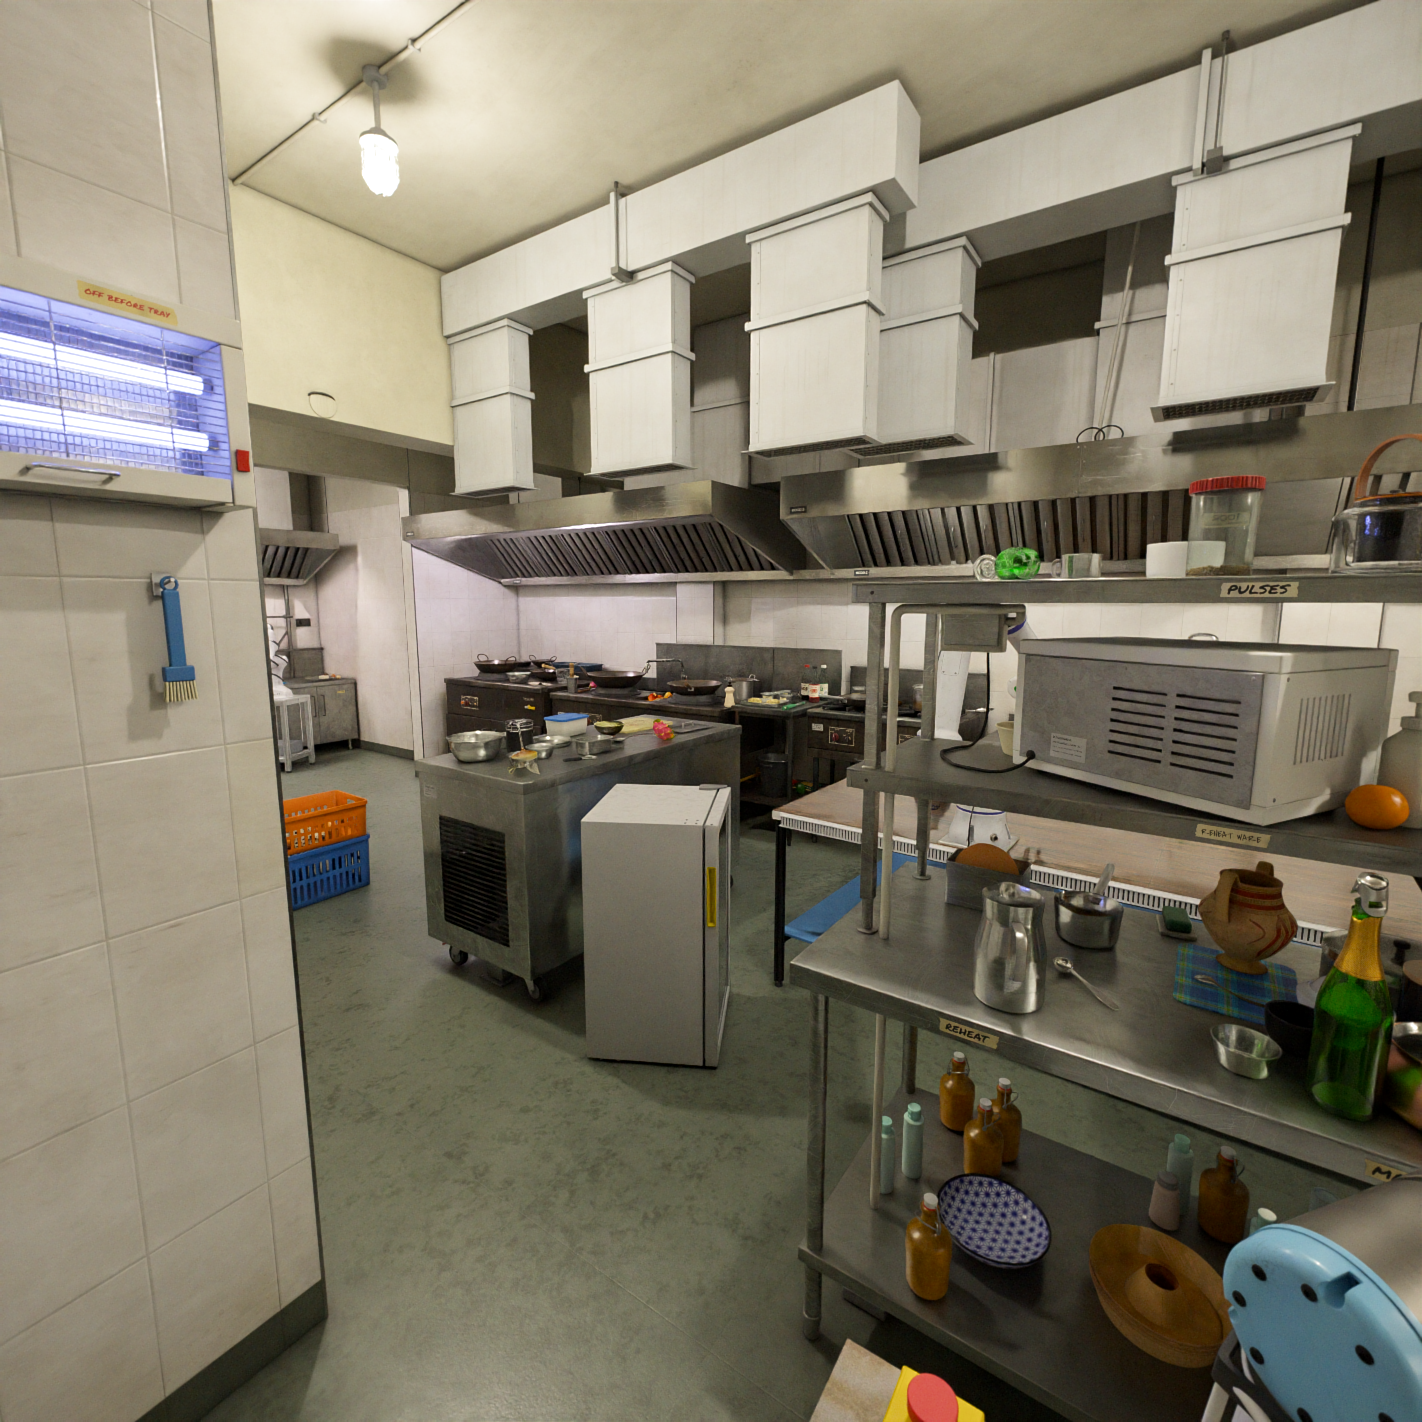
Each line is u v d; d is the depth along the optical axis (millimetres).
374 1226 1780
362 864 3890
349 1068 2384
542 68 2516
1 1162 1093
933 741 1746
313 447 5303
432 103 2693
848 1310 1569
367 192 3277
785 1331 1523
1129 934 1503
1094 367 3589
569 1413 1369
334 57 2466
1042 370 3723
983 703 4509
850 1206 1580
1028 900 1270
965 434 3240
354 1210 1827
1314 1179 1926
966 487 3581
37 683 1083
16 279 944
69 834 1129
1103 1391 1209
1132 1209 1572
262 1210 1422
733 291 4317
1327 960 1282
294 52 2443
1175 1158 1550
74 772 1128
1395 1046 992
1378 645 3346
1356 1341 262
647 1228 1774
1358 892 943
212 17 1195
